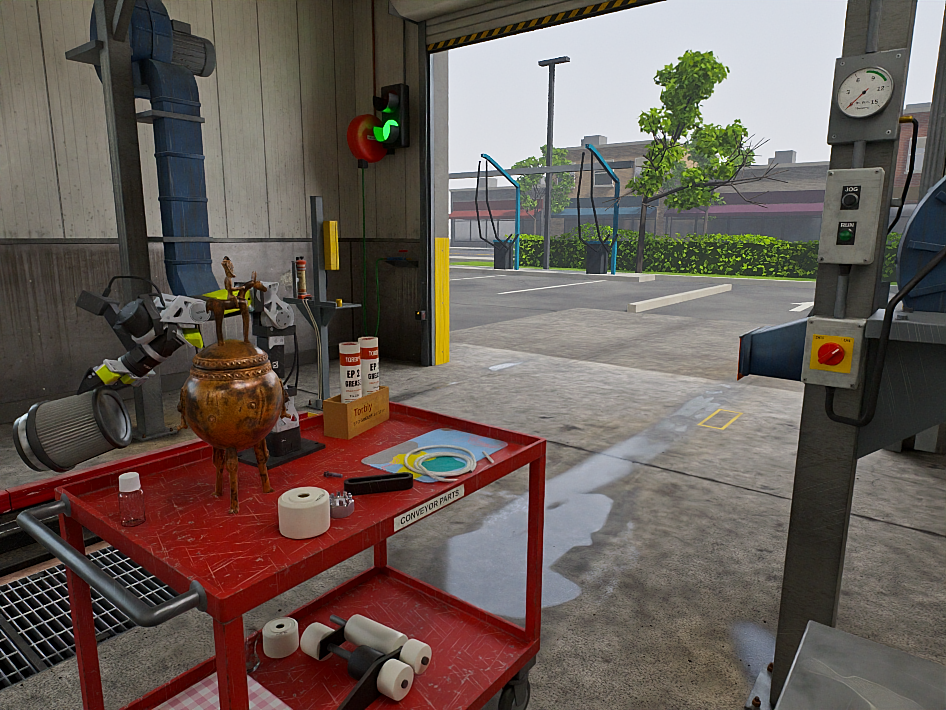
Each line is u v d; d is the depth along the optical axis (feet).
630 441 12.513
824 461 4.916
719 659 6.100
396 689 4.556
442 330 19.677
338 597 5.966
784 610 5.276
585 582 7.434
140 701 4.520
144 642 6.297
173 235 11.919
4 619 6.656
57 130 13.667
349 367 5.209
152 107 11.701
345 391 5.254
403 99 18.042
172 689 4.711
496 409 14.731
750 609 6.918
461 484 4.081
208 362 3.608
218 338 3.688
